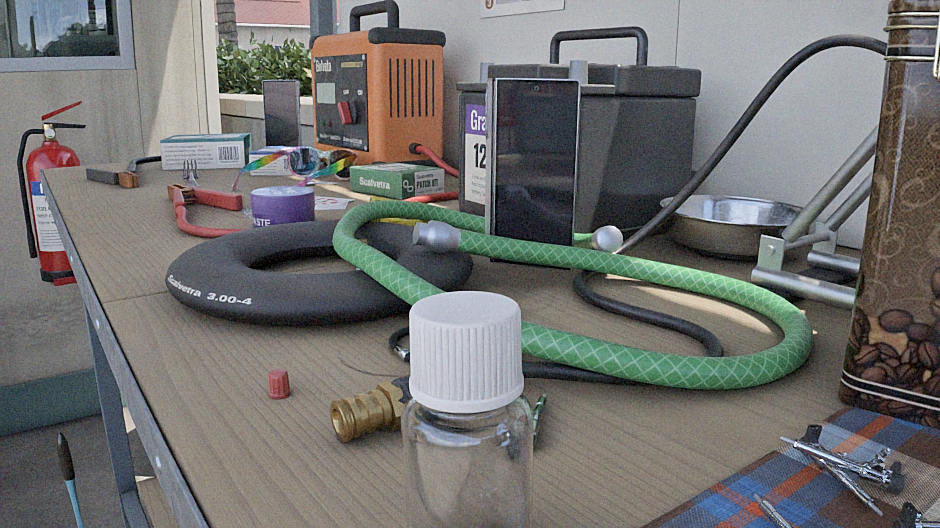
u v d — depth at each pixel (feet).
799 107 2.203
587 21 2.922
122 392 1.270
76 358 6.588
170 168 3.803
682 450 0.933
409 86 3.358
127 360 1.210
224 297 1.344
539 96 1.734
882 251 0.970
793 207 2.134
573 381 1.154
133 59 6.363
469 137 2.460
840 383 1.071
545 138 1.755
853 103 2.051
